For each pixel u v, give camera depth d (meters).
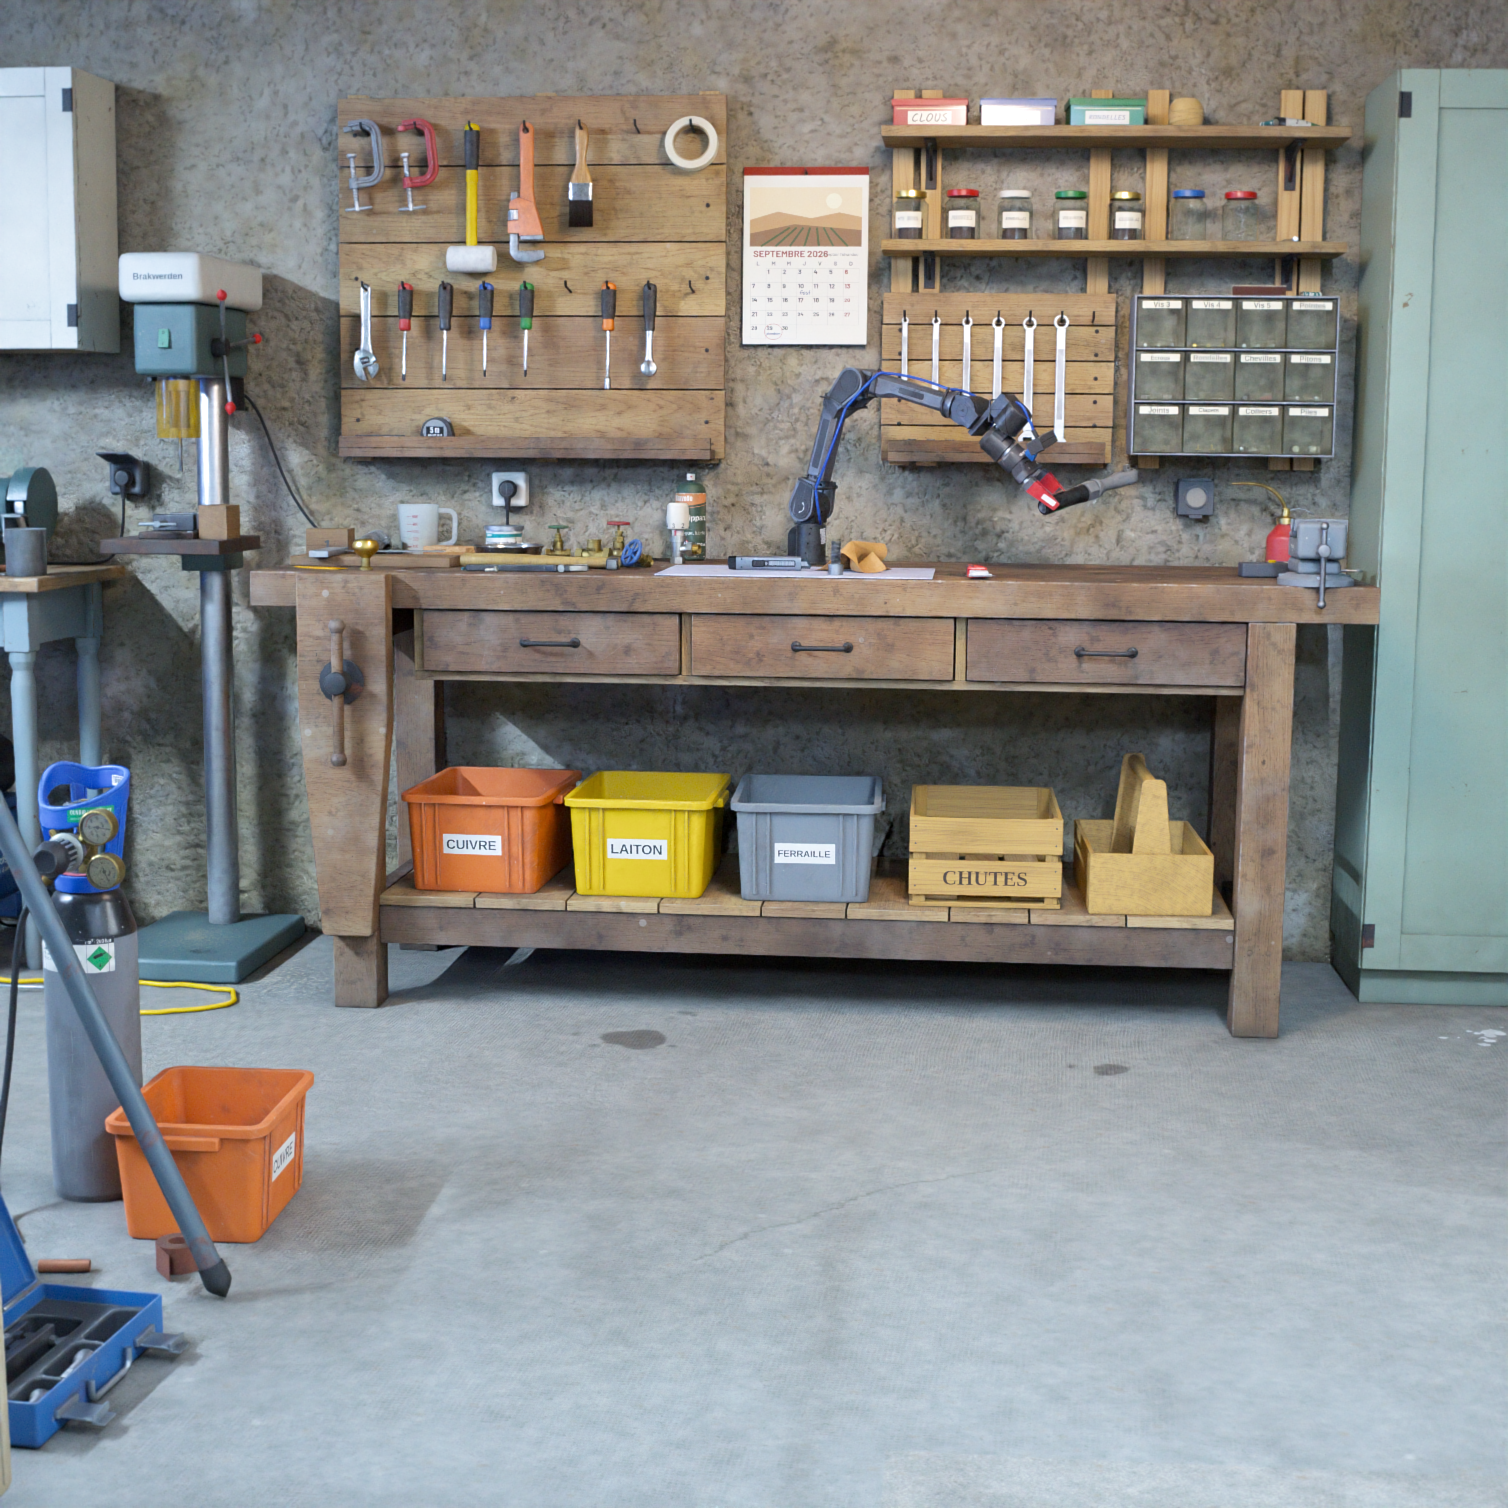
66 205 4.686
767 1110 3.799
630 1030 4.304
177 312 4.531
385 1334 2.830
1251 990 4.265
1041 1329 2.865
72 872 3.283
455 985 4.642
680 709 4.961
